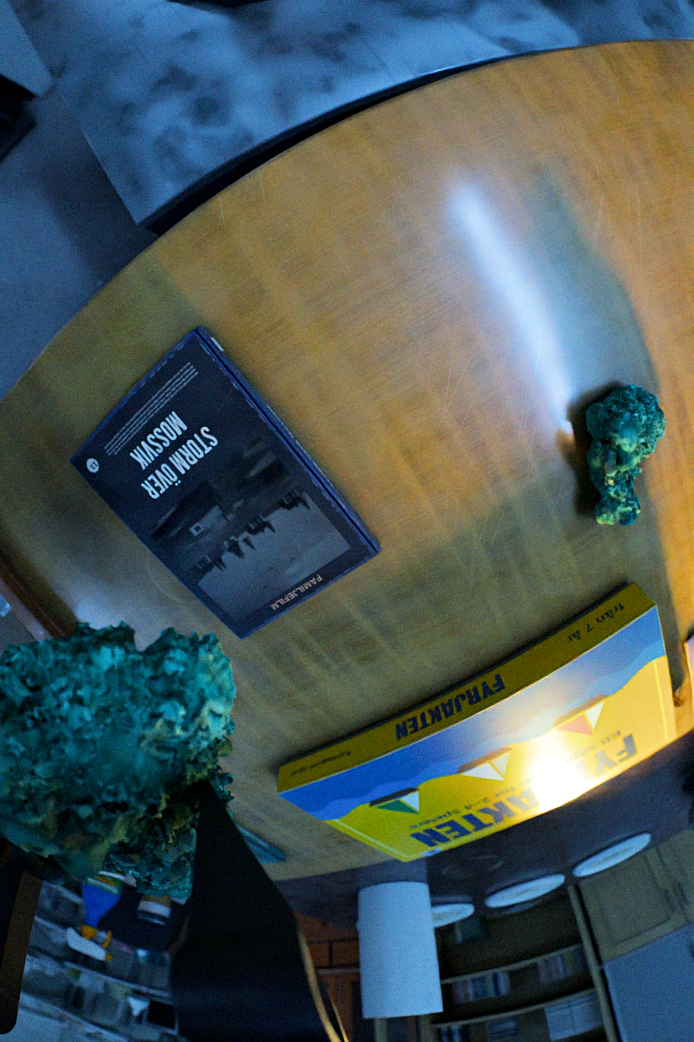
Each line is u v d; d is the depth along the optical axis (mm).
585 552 303
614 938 937
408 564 306
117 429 249
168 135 225
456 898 705
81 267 831
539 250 213
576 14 150
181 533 280
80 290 857
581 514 289
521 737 335
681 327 225
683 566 310
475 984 1102
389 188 201
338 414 261
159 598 321
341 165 195
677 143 161
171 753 83
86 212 769
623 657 296
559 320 231
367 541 283
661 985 615
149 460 258
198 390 240
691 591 323
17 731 61
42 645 72
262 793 445
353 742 374
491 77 161
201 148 232
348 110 230
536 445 267
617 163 179
